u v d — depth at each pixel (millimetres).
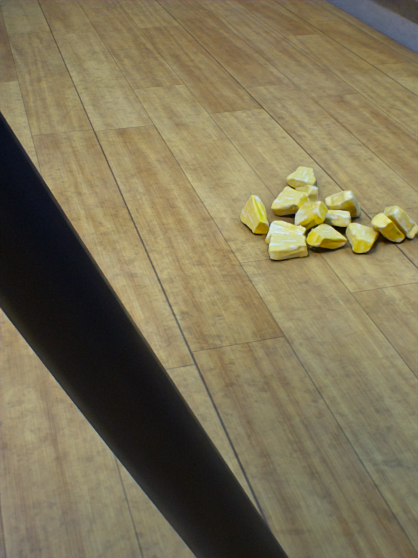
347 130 865
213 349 535
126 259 632
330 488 430
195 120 885
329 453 453
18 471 439
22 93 961
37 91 966
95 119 886
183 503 164
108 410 145
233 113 904
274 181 754
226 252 642
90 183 748
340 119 893
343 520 411
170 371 515
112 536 402
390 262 631
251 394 496
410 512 416
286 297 588
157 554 392
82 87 978
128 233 667
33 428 468
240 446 458
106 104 927
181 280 607
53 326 132
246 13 1296
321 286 601
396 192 737
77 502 420
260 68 1046
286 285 602
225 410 484
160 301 583
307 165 786
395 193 736
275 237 639
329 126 874
